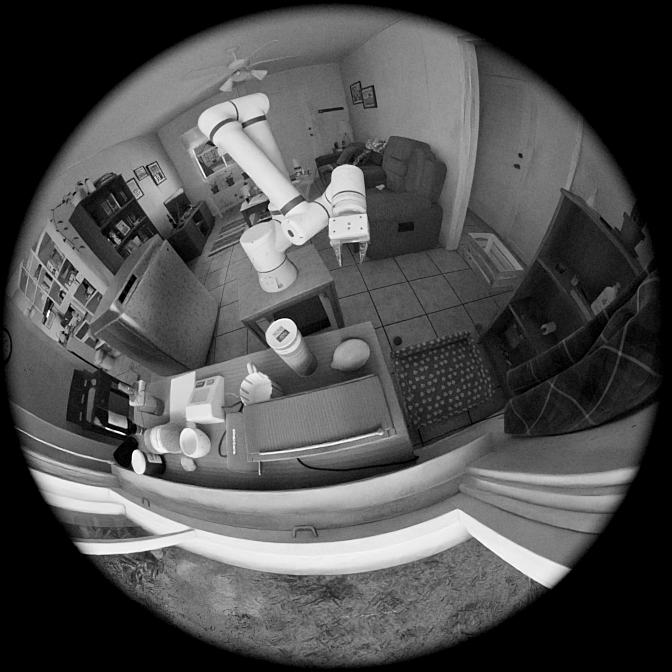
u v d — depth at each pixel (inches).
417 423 39.37
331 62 42.77
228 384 22.33
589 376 5.28
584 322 14.08
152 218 71.31
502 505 5.33
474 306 53.66
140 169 50.81
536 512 2.90
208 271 87.48
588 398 5.21
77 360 27.90
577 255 15.93
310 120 86.28
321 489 12.99
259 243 28.49
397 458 15.84
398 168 49.26
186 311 51.18
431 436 39.89
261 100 13.82
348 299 62.36
